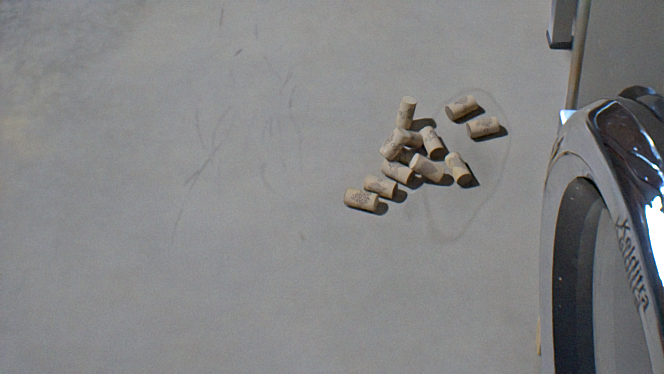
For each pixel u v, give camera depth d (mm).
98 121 1523
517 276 1260
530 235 1307
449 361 1176
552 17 1553
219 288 1276
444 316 1223
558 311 813
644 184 538
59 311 1266
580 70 866
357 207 1362
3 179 1445
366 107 1507
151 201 1394
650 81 634
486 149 1427
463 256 1289
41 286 1297
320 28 1655
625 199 542
